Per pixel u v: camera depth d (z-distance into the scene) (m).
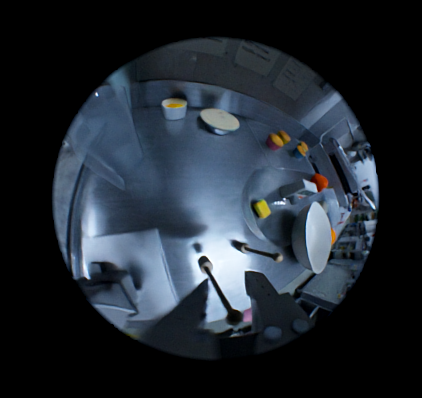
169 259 0.156
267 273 0.193
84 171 0.131
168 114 0.234
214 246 0.185
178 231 0.176
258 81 0.225
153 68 0.145
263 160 0.301
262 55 0.130
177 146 0.231
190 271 0.159
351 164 2.474
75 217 0.105
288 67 0.147
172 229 0.174
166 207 0.183
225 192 0.226
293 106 0.306
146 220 0.165
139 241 0.140
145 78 0.166
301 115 0.344
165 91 0.223
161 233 0.166
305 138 0.486
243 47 0.114
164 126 0.242
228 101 0.300
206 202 0.208
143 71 0.142
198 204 0.202
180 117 0.258
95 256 0.102
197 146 0.247
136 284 0.114
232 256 0.187
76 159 0.121
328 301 0.513
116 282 0.065
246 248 0.166
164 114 0.237
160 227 0.169
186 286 0.147
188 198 0.200
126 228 0.149
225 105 0.317
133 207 0.164
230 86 0.251
